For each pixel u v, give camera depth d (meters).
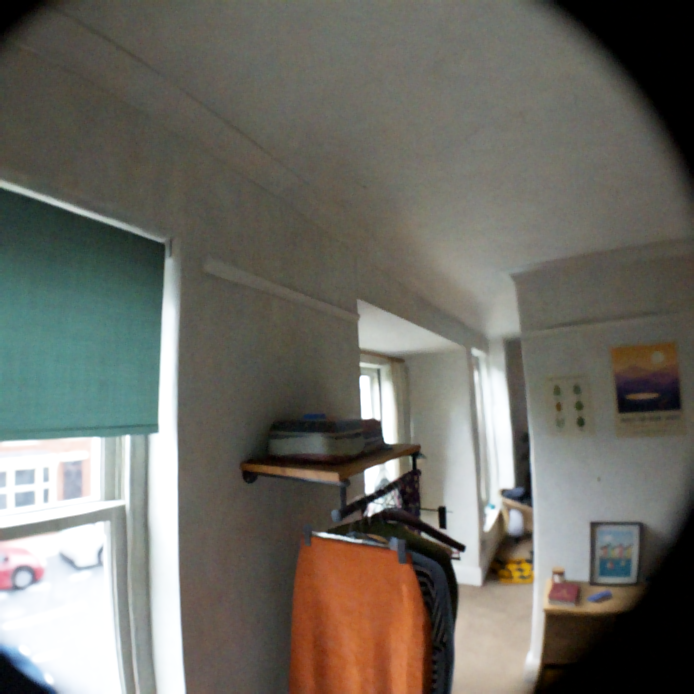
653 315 1.922
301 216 1.499
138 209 0.888
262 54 0.845
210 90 0.951
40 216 0.732
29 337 0.696
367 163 1.299
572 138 1.115
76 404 0.758
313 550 0.981
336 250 1.714
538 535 2.158
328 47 0.828
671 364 1.852
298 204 1.474
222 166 1.150
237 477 1.055
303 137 1.158
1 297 0.660
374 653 0.848
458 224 1.774
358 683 0.849
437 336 3.051
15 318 0.678
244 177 1.232
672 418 1.816
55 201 0.787
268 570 1.108
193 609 0.872
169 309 0.984
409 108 1.031
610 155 1.179
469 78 0.909
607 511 1.955
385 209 1.628
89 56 0.775
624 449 1.953
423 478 3.987
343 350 1.659
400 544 0.847
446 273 2.489
